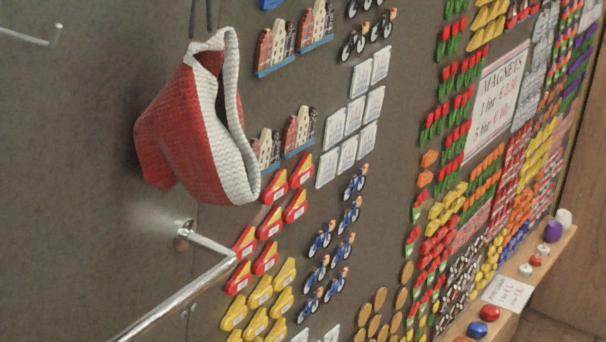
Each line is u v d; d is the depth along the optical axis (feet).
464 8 5.936
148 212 3.768
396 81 5.447
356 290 6.058
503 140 7.812
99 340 3.770
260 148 4.304
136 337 3.439
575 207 10.853
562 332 11.222
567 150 10.514
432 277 7.299
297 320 5.357
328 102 4.796
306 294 5.335
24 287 3.255
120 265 3.724
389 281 6.549
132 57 3.346
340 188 5.289
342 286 5.780
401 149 5.878
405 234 6.491
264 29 4.015
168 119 3.325
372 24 4.921
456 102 6.365
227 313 4.622
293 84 4.423
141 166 3.535
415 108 5.846
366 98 5.173
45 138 3.096
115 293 3.759
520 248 9.760
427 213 6.742
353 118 5.059
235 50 3.305
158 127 3.359
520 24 7.153
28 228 3.173
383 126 5.509
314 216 5.123
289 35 4.175
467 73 6.420
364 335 6.409
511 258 9.577
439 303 7.807
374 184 5.696
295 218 4.825
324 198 5.153
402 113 5.691
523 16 7.016
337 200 5.310
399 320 6.962
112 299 3.754
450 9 5.728
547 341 11.032
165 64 3.528
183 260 4.123
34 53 2.913
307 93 4.571
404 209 6.300
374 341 6.644
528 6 7.183
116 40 3.237
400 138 5.801
